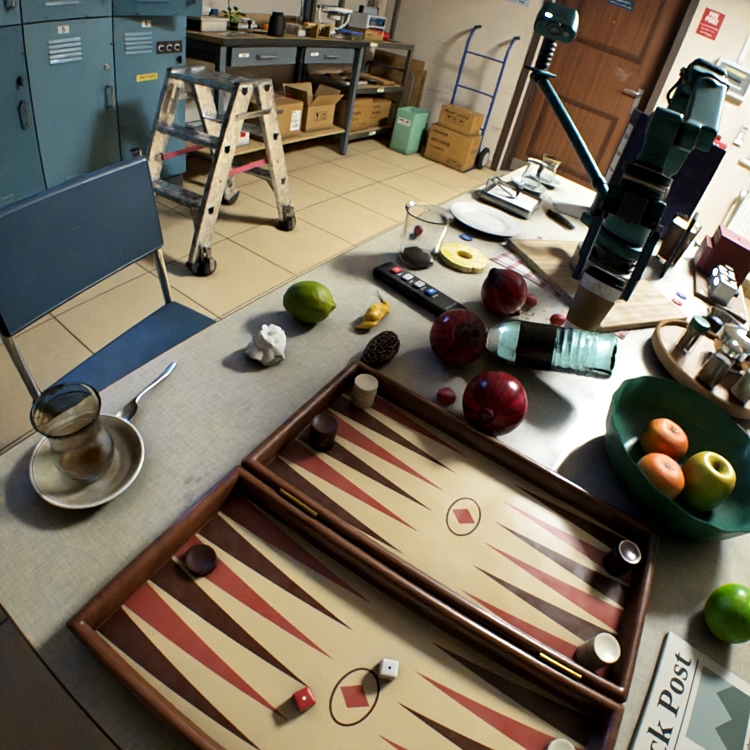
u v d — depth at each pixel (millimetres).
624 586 419
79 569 341
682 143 502
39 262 665
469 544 427
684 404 591
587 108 3375
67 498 370
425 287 726
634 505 509
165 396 493
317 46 2537
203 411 489
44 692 772
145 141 2124
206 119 1975
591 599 404
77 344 1500
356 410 523
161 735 271
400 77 3789
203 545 369
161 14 1700
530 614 385
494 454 503
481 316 730
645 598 387
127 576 320
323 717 298
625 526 457
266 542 391
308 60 2565
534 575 414
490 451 504
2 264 604
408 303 715
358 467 468
